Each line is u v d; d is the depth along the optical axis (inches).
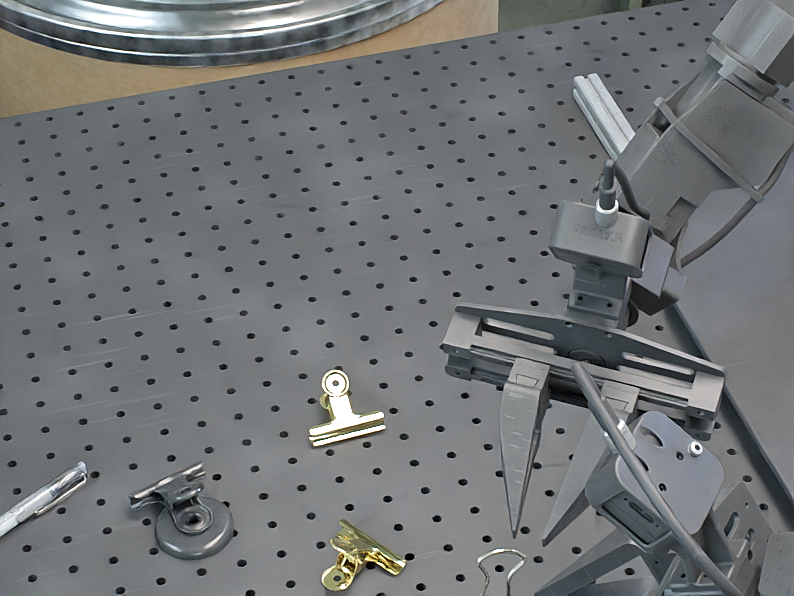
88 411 47.99
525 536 44.63
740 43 38.95
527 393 36.99
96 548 44.48
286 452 46.82
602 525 44.87
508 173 55.43
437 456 46.66
